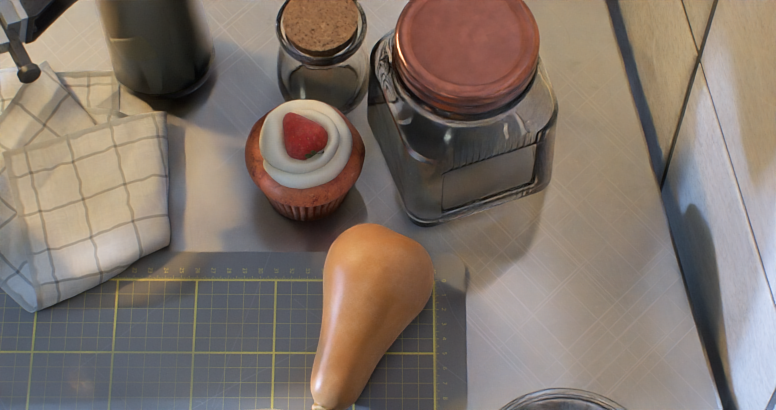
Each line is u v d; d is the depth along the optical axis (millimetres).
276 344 1198
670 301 1217
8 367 1189
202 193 1249
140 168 1237
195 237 1234
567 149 1266
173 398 1181
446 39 1136
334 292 1160
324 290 1171
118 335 1199
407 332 1202
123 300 1210
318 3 1217
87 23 1307
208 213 1242
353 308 1153
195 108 1278
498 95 1121
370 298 1151
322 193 1194
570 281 1222
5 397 1180
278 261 1224
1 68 1290
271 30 1306
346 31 1207
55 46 1299
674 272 1226
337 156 1192
